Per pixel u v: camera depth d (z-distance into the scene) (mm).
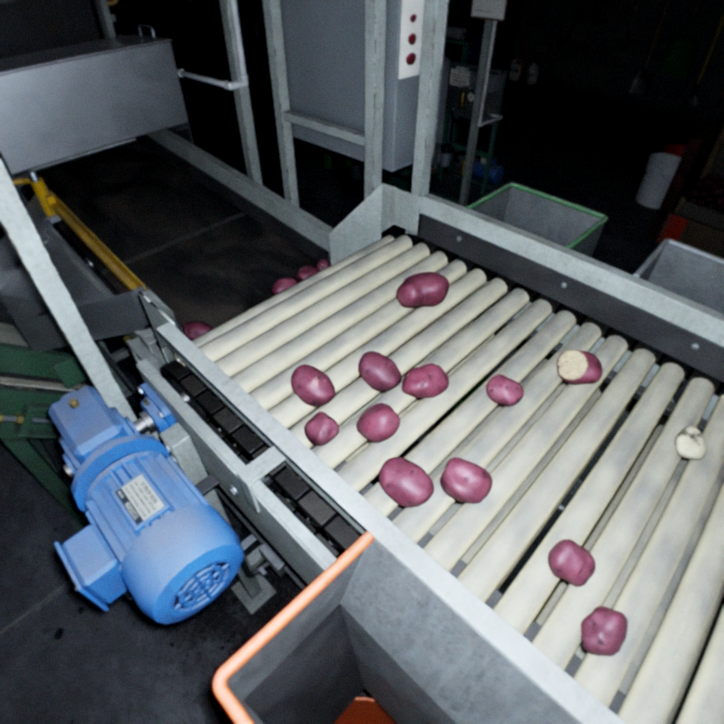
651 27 5303
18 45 1690
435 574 508
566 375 877
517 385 833
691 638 558
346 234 1422
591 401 1071
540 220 1269
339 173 3804
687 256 1039
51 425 1374
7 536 1635
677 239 3085
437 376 838
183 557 607
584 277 999
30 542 1622
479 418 843
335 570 508
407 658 537
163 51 1661
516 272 1116
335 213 3484
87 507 696
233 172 1682
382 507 709
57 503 1740
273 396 881
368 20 1101
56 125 1535
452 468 697
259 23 9152
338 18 1206
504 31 6409
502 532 674
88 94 1557
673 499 717
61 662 1341
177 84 1762
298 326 1030
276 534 767
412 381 838
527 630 617
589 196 3748
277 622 468
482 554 653
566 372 881
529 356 946
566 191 3812
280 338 1004
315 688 683
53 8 1706
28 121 1467
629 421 828
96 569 626
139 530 635
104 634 1406
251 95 6075
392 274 1196
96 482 702
